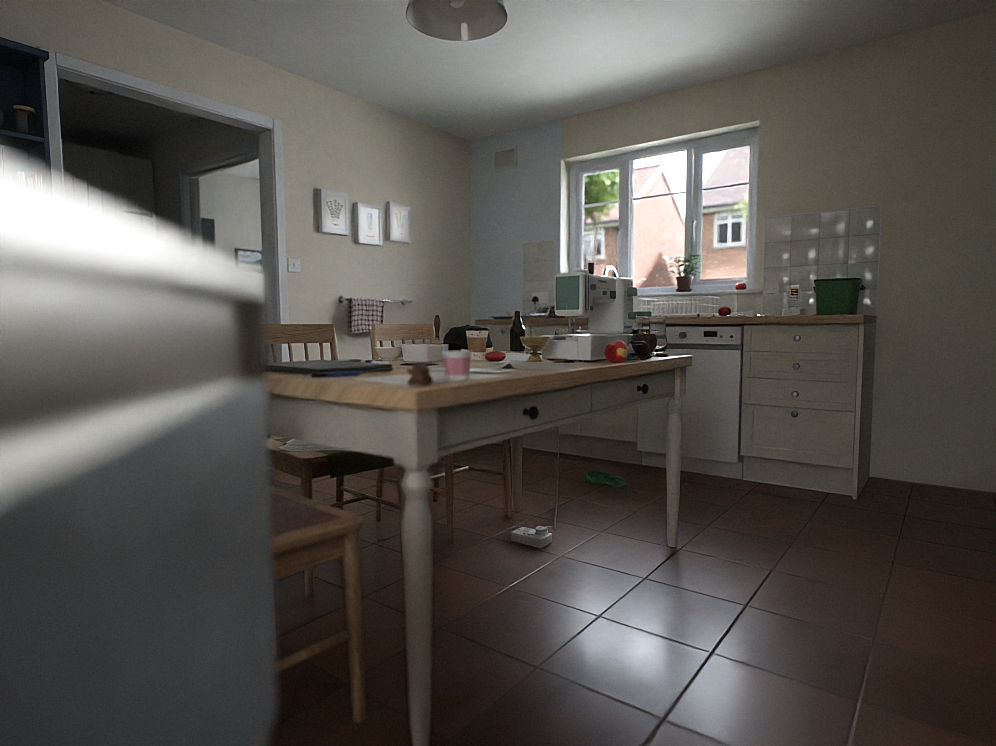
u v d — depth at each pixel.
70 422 0.262
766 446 3.208
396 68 3.579
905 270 3.247
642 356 2.111
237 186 6.114
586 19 3.016
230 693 0.433
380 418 1.238
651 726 1.300
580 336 1.931
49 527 0.210
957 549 2.310
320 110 3.812
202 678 0.371
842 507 2.838
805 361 3.067
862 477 3.127
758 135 3.765
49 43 2.679
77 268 0.270
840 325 2.956
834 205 3.427
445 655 1.581
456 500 2.973
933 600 1.887
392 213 4.291
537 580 2.040
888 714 1.339
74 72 2.756
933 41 3.114
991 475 3.086
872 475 3.401
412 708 1.219
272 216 3.598
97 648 0.242
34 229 0.204
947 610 1.823
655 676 1.483
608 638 1.663
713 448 3.354
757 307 3.706
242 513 0.476
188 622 0.348
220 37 3.192
